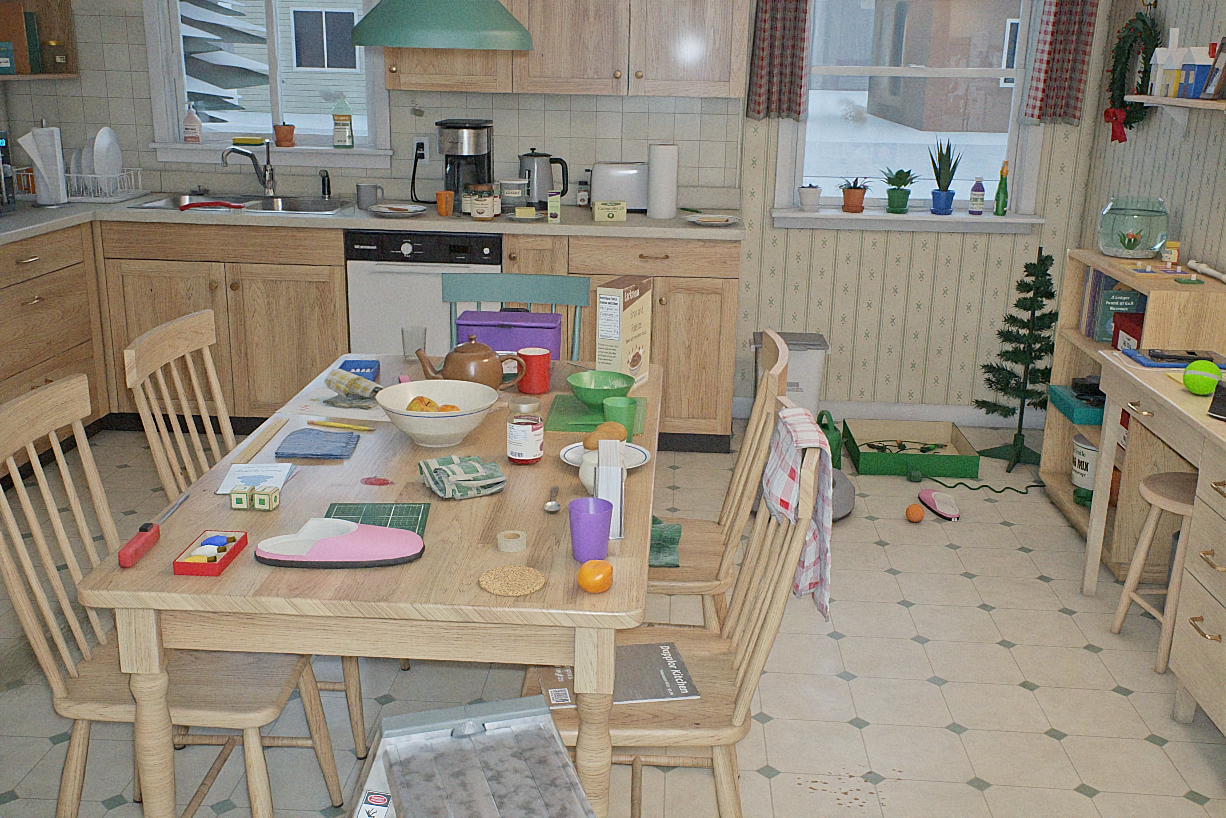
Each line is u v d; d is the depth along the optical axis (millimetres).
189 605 1812
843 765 2760
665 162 4744
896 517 4254
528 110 5085
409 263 4685
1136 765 2794
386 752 1409
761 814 2575
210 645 1900
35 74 4845
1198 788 2714
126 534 3971
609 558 1964
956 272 5166
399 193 5197
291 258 4709
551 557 1963
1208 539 2788
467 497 2206
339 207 5121
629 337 2879
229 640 1896
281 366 4839
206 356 2918
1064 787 2701
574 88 4743
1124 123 4509
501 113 5095
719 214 4971
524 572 1890
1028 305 4626
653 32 4676
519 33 2224
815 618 3474
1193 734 2929
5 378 4162
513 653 1873
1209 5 3946
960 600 3613
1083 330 4266
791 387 4900
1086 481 4317
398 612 1795
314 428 2603
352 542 1900
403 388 2598
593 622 1780
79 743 2130
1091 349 4046
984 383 5289
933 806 2619
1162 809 2634
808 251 5179
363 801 1431
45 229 4318
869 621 3464
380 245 4668
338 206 5120
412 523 2086
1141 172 4450
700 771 2723
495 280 3482
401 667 3137
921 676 3164
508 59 4728
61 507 4191
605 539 1941
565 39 4703
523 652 1871
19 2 5080
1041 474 4488
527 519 2120
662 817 2557
